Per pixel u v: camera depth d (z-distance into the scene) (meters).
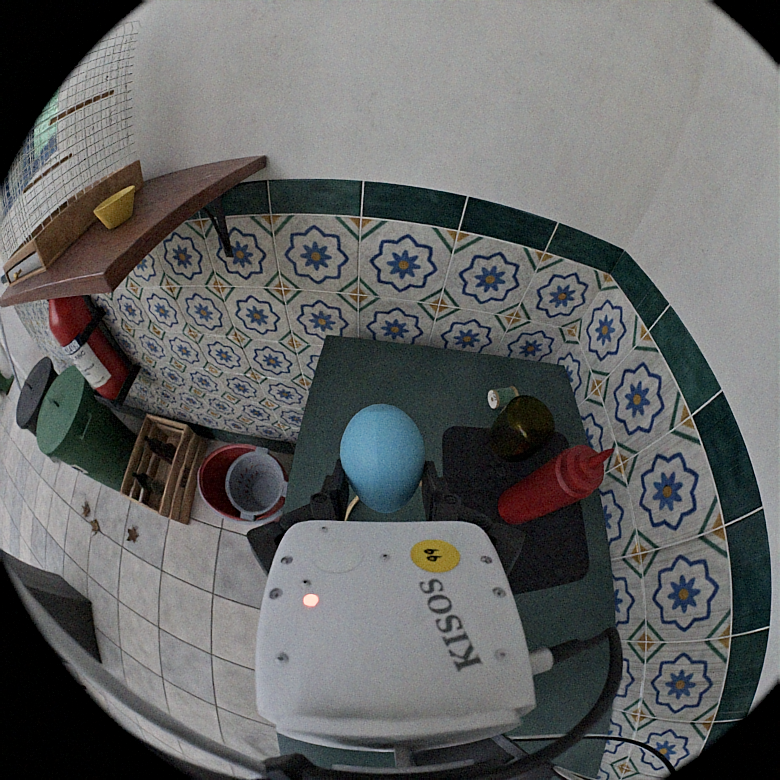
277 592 0.074
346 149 0.294
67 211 0.089
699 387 0.248
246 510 0.730
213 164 0.256
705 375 0.239
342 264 0.442
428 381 0.483
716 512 0.184
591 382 0.483
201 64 0.128
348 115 0.255
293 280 0.461
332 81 0.213
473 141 0.289
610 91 0.194
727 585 0.124
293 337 0.580
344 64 0.196
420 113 0.260
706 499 0.205
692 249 0.251
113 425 0.704
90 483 0.680
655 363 0.330
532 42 0.163
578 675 0.208
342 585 0.081
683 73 0.114
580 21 0.116
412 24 0.155
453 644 0.060
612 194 0.322
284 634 0.056
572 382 0.545
